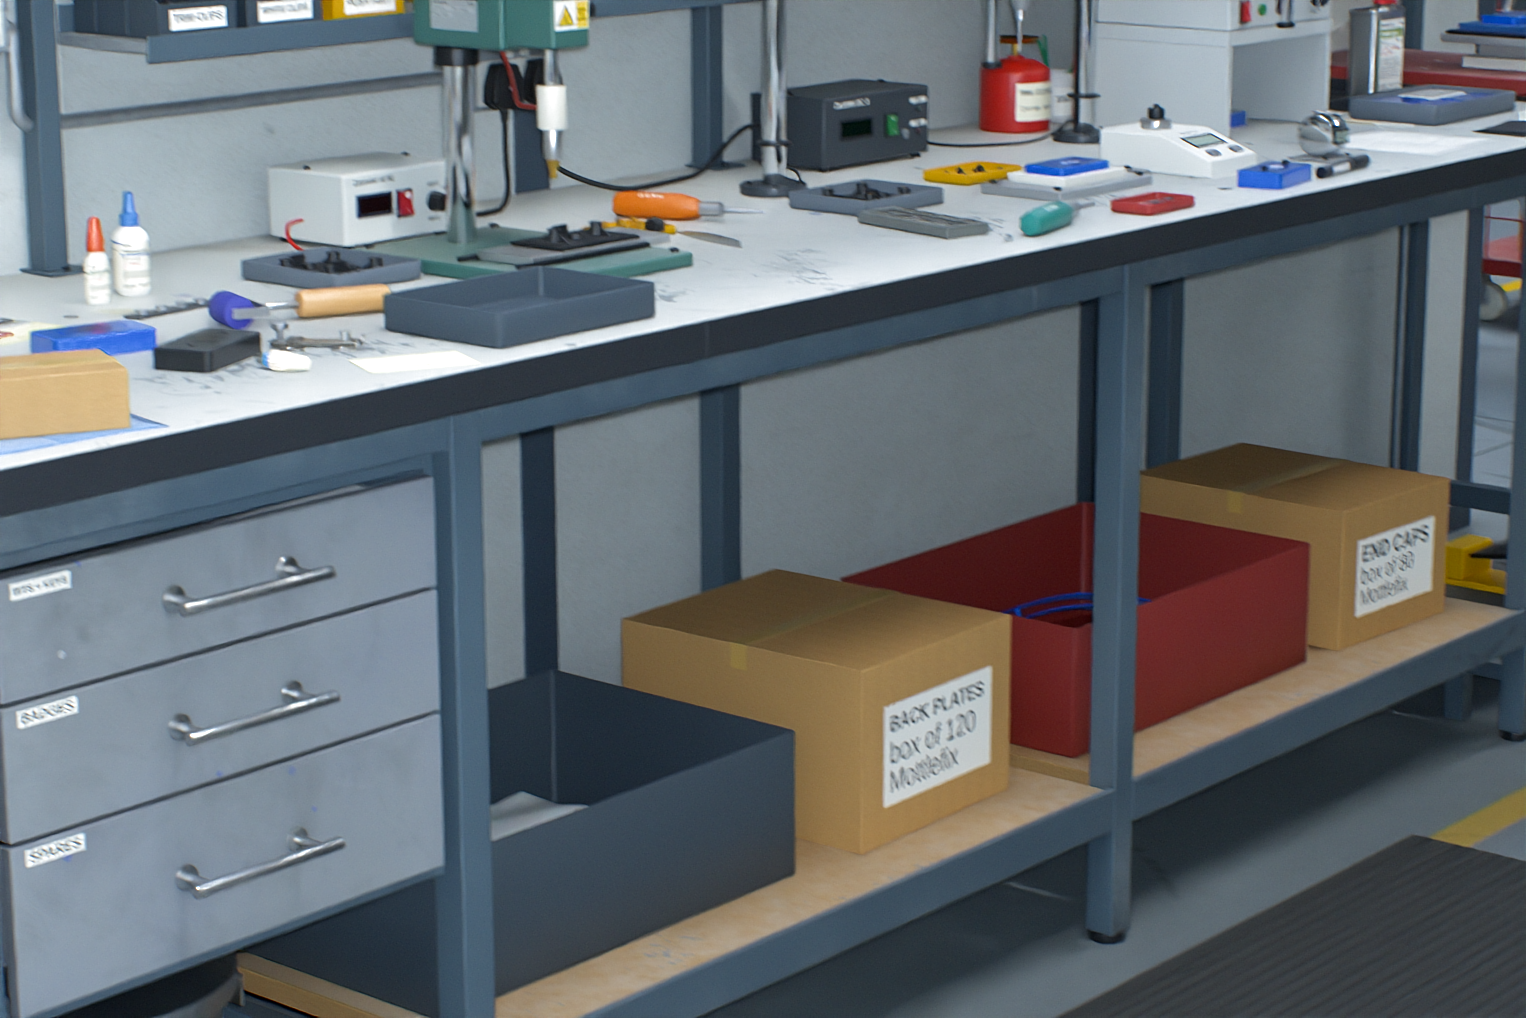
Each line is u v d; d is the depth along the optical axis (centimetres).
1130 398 385.4
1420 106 464.1
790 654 375.5
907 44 456.6
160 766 279.2
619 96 413.1
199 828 283.7
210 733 277.5
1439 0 569.7
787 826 365.2
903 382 467.7
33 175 342.7
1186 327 523.0
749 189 397.6
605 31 409.4
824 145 416.8
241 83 365.4
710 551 432.2
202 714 282.0
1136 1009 378.8
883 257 353.1
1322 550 453.4
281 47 345.0
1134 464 388.2
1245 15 444.6
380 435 293.4
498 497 407.3
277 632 287.7
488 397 295.4
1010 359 487.1
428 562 300.3
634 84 414.9
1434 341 586.9
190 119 360.6
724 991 343.1
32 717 267.8
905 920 366.3
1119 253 370.0
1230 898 416.7
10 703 267.3
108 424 268.4
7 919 270.3
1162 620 419.0
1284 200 395.7
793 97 418.7
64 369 267.9
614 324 313.6
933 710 381.5
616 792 384.2
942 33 462.4
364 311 320.2
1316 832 441.2
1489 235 944.3
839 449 458.7
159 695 277.9
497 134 397.5
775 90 396.2
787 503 451.6
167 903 282.2
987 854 376.8
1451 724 488.1
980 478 485.8
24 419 265.4
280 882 292.1
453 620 304.0
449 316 305.6
